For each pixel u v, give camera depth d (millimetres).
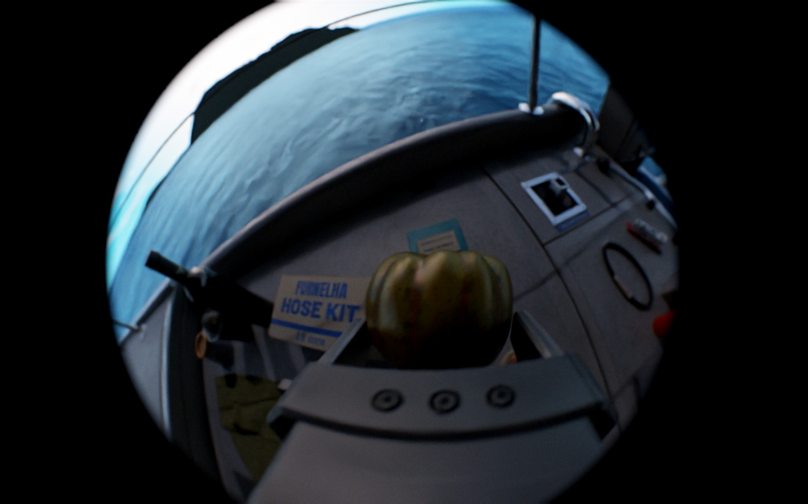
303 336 318
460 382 52
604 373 222
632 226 279
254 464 297
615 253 291
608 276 283
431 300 94
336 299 329
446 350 91
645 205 290
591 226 335
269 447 316
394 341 100
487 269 98
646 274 236
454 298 93
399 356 101
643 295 234
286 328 333
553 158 434
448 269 97
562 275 325
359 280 332
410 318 97
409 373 59
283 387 68
